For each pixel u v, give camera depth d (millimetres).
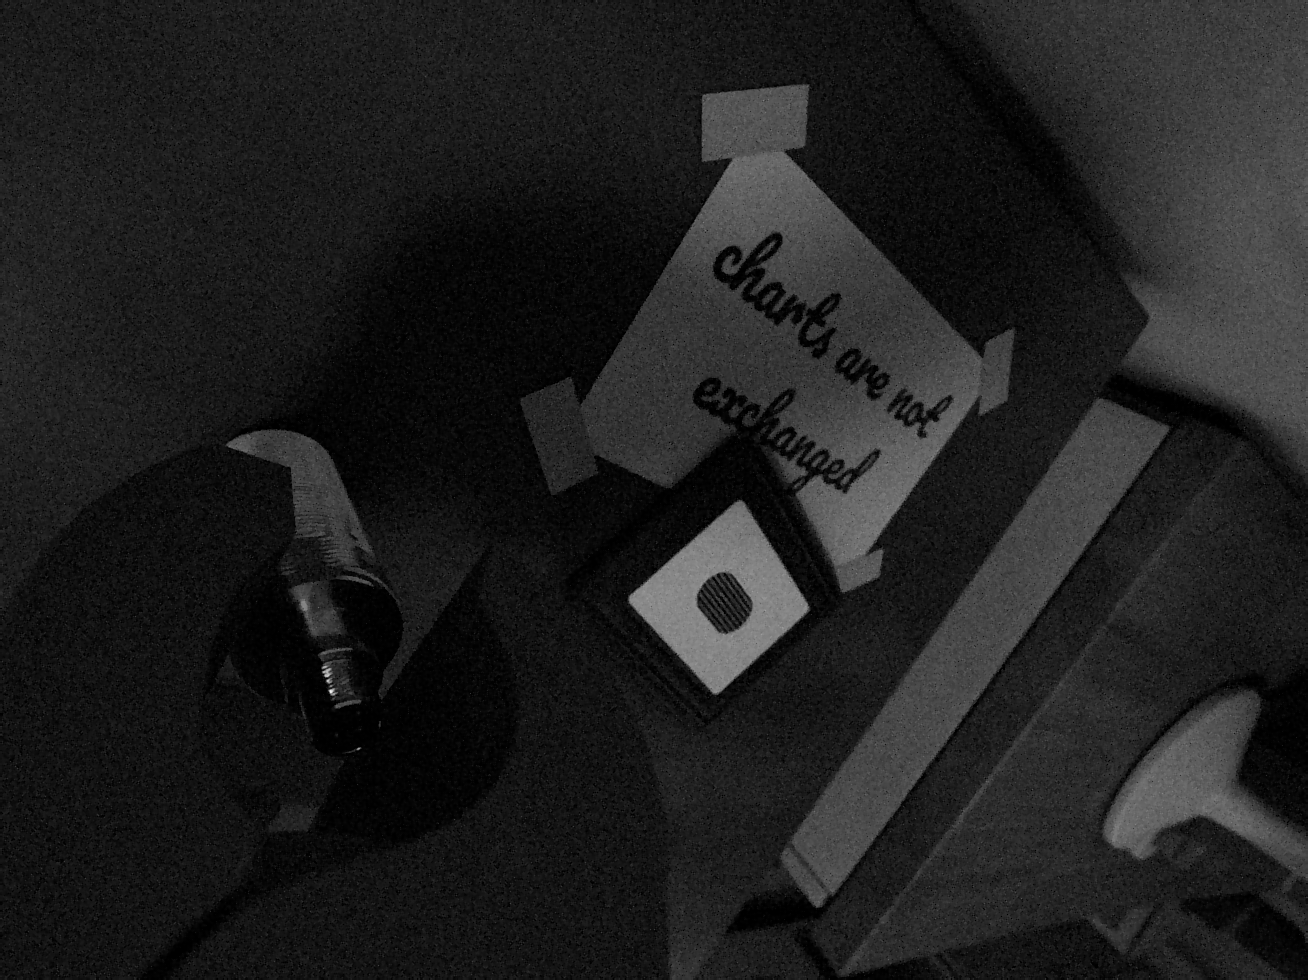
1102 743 623
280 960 65
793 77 213
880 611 362
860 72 222
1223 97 215
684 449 255
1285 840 684
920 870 555
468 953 75
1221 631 640
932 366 297
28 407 162
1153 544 502
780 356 257
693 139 207
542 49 178
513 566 148
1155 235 312
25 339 156
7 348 156
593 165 197
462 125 177
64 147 147
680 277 224
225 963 63
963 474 343
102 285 158
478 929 77
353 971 67
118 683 75
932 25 254
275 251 170
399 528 217
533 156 188
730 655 304
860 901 580
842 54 217
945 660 582
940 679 581
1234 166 241
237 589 95
